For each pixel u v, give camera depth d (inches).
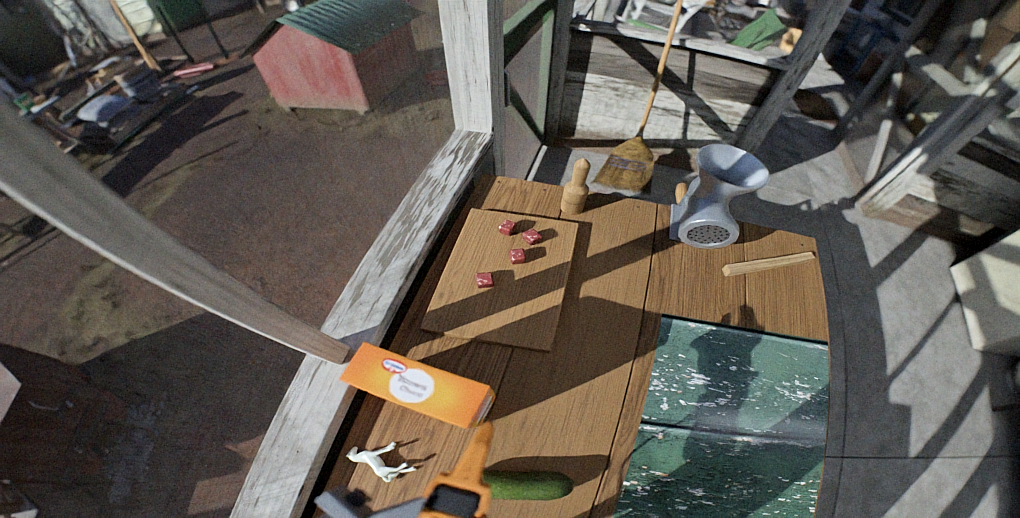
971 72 38.16
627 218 29.20
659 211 29.69
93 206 6.03
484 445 10.37
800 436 18.67
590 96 69.64
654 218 29.24
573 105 72.92
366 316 22.63
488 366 22.30
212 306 10.61
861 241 68.65
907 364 50.97
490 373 22.03
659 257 27.02
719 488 17.19
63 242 68.63
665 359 22.39
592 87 67.38
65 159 5.04
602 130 77.45
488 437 10.65
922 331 54.78
